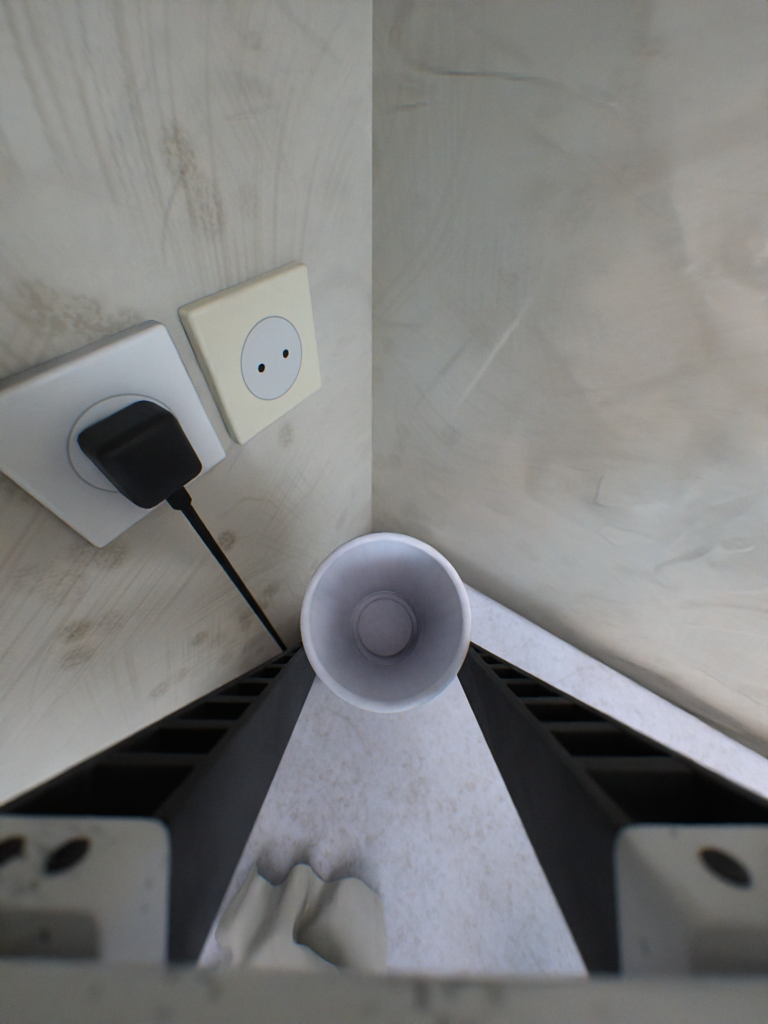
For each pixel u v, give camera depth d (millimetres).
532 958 247
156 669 269
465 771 314
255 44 140
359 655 208
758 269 158
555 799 64
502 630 394
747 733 365
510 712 87
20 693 184
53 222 117
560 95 157
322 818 293
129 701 260
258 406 217
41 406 127
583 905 55
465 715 341
